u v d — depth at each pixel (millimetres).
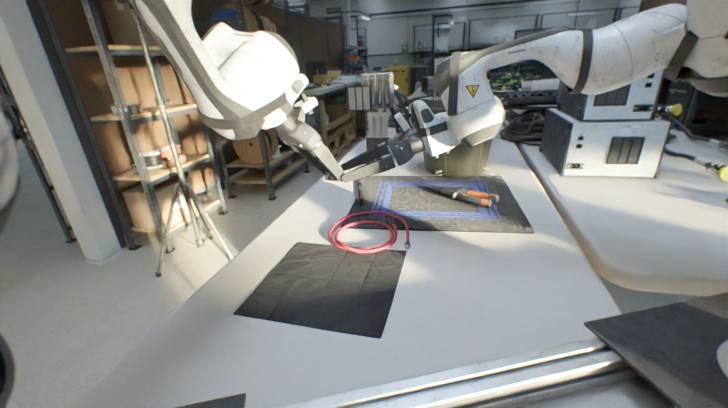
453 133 766
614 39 578
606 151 1092
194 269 2144
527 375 413
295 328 565
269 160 3225
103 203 2246
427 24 9983
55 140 1957
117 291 1972
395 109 2322
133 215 2374
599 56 588
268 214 2869
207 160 2686
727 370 391
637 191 1011
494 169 1271
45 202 3444
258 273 720
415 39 10213
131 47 2015
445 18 9807
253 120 519
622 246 741
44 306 1879
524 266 692
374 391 404
